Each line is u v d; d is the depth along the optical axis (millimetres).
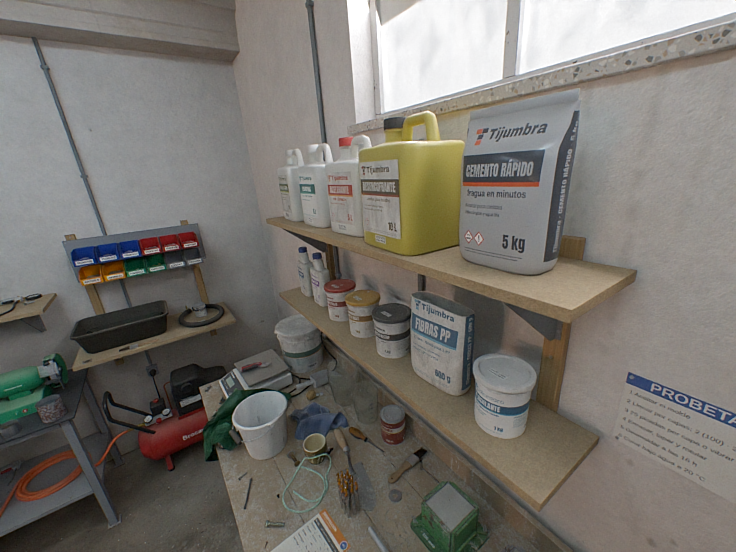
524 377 673
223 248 2406
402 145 653
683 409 571
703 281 512
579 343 698
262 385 1541
